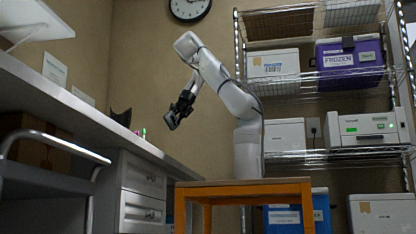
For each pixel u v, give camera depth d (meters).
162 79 2.707
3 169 0.867
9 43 1.831
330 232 1.931
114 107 2.721
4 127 1.000
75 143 1.348
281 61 2.223
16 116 1.002
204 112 2.576
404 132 1.917
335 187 2.282
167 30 2.808
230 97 1.413
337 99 2.423
